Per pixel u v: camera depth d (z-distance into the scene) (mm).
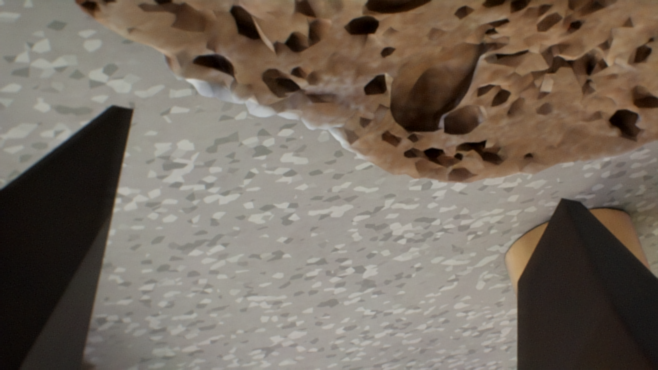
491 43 185
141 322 266
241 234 244
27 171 81
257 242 249
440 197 253
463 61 192
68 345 80
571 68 195
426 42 177
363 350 313
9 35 176
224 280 260
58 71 186
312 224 248
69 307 74
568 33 186
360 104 183
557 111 203
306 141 221
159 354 283
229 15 162
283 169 227
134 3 153
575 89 200
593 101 204
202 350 287
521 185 258
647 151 259
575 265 95
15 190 79
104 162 85
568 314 95
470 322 316
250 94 172
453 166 207
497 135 203
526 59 190
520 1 179
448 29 177
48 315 68
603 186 268
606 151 213
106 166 85
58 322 72
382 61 177
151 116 202
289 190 234
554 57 195
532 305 103
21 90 188
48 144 201
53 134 199
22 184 80
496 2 176
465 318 313
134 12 154
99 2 152
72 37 180
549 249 102
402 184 244
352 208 247
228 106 205
